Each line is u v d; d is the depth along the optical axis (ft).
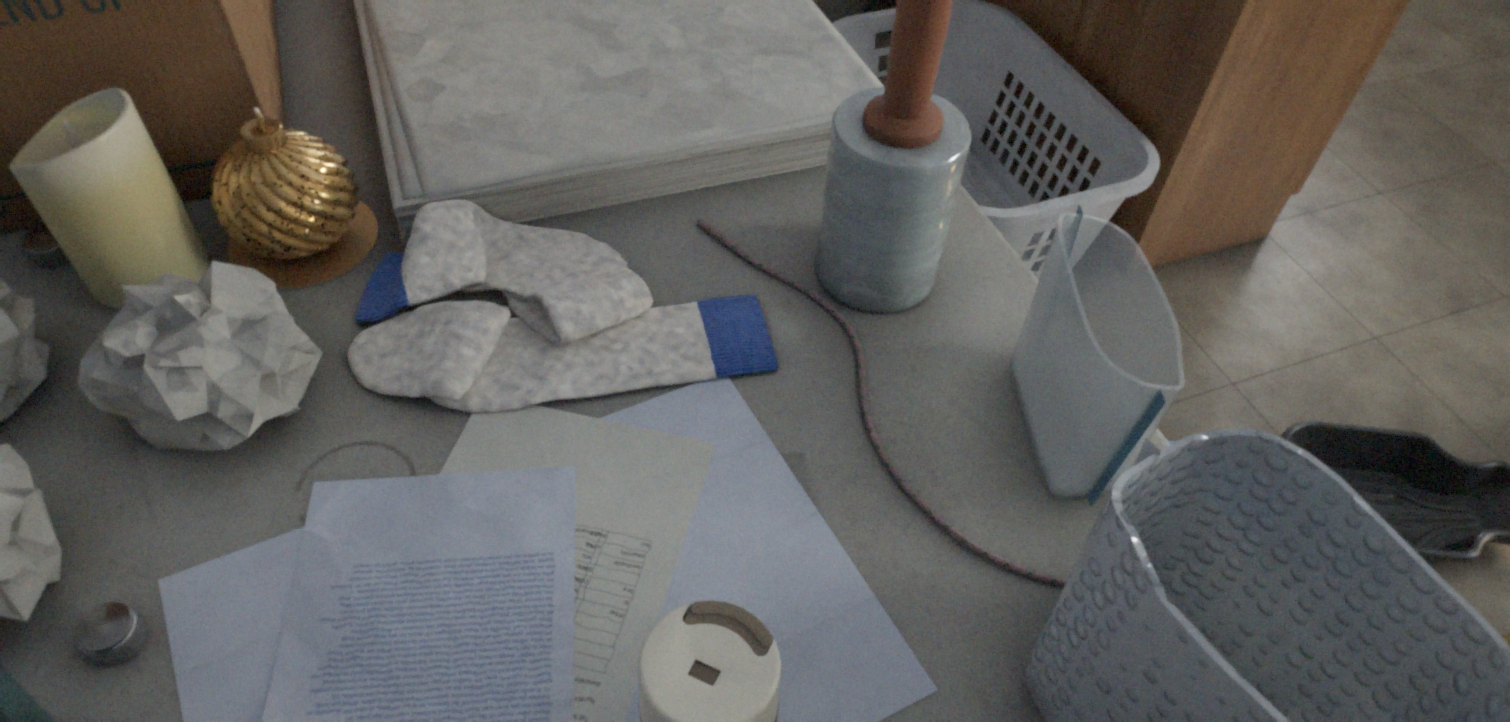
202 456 1.931
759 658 1.331
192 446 1.883
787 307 2.247
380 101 2.504
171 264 2.137
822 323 2.220
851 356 2.160
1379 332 5.666
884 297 2.203
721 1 2.866
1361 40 5.074
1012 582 1.820
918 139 1.957
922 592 1.800
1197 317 5.689
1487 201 6.476
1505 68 7.530
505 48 2.672
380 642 1.694
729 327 2.163
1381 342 5.616
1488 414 5.300
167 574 1.767
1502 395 5.391
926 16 1.786
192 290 1.876
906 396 2.094
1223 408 5.261
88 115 2.043
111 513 1.842
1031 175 6.086
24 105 2.107
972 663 1.716
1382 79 7.364
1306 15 4.778
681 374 2.084
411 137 2.411
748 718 1.279
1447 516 4.798
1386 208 6.390
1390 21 5.049
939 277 2.328
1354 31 5.000
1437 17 7.983
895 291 2.191
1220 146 5.299
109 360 1.794
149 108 2.201
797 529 1.874
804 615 1.761
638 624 1.736
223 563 1.783
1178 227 5.724
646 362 2.101
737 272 2.314
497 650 1.693
